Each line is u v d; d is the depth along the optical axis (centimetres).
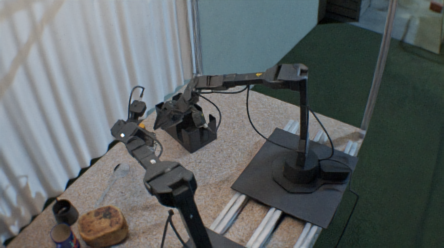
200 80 119.1
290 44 350.7
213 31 226.4
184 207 78.7
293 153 130.4
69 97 126.2
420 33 393.3
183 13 167.1
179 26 170.5
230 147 151.9
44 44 106.0
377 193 215.6
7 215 111.3
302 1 339.9
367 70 326.5
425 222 199.1
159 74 168.0
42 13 102.3
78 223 111.9
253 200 130.4
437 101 287.7
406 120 269.3
